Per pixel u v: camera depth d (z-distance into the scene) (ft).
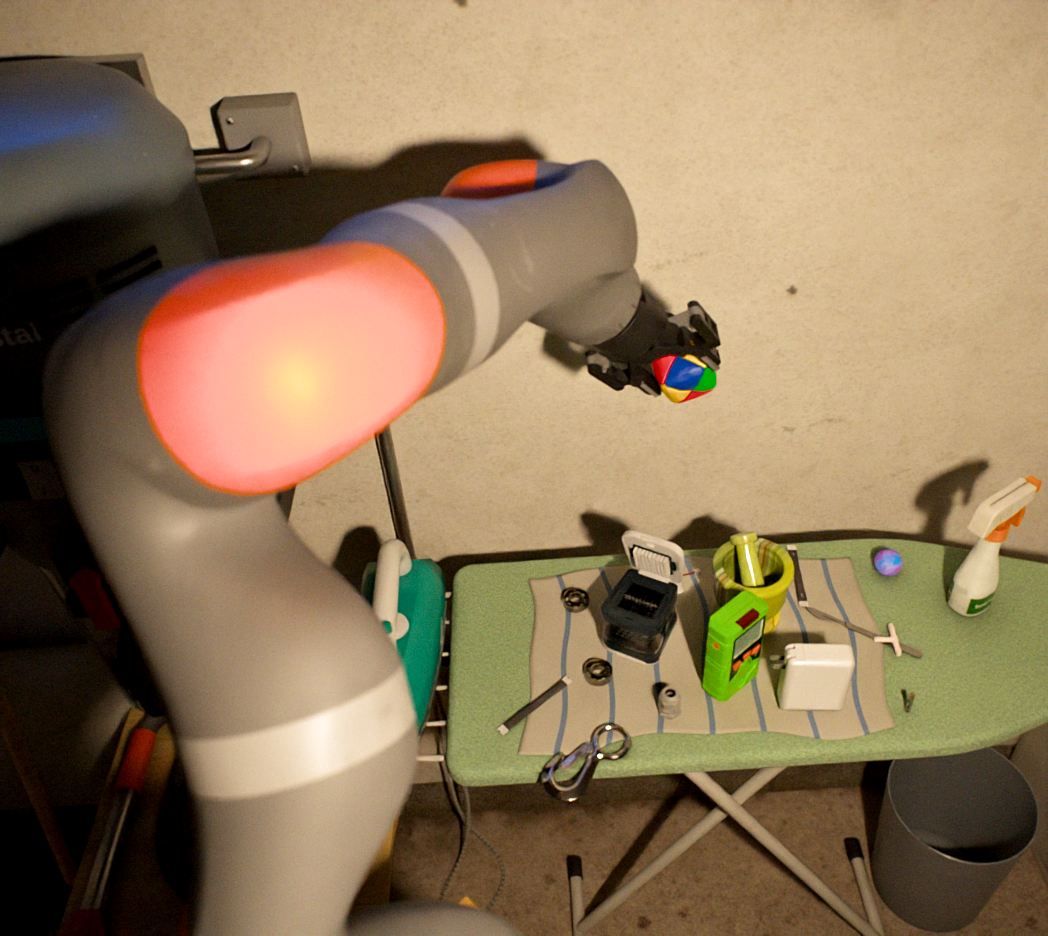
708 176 3.794
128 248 2.877
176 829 5.165
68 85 2.964
